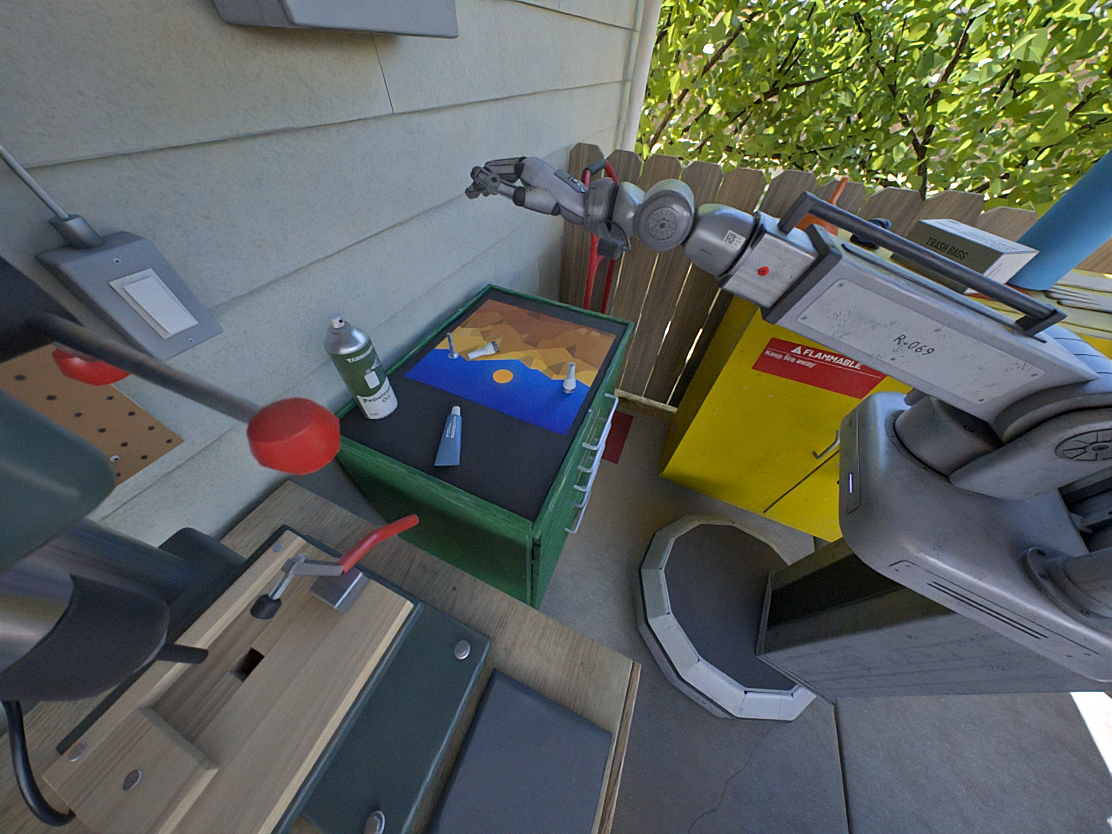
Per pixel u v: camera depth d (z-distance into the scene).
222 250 0.432
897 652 0.655
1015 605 0.380
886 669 0.705
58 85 0.292
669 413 1.963
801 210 0.359
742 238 0.378
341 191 0.549
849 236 0.995
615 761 0.374
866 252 0.398
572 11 1.000
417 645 0.413
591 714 0.399
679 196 0.372
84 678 0.141
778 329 0.910
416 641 0.416
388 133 0.596
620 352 0.791
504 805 0.345
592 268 1.060
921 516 0.433
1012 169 1.914
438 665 0.401
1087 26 1.667
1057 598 0.366
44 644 0.127
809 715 1.077
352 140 0.543
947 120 1.851
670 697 1.091
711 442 1.285
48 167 0.305
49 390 0.306
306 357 0.582
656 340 1.702
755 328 0.933
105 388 0.338
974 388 0.396
